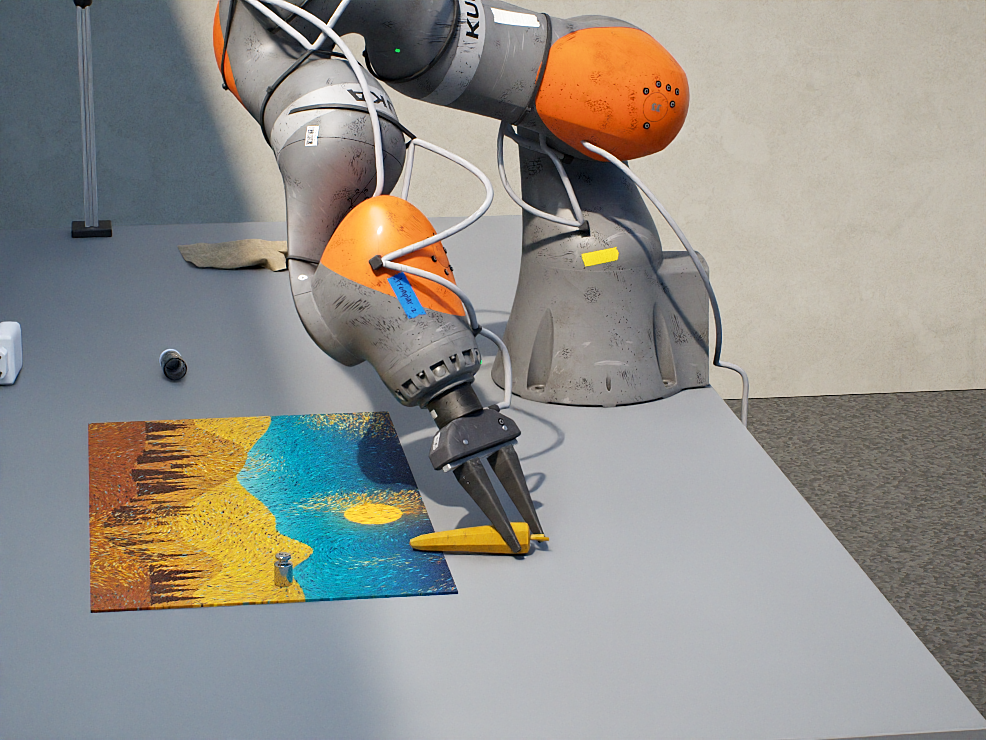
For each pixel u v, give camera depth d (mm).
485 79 2762
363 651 2214
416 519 2531
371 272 2420
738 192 5458
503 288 3416
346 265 2430
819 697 2129
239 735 2046
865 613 2311
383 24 2671
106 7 5115
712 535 2503
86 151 3652
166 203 5257
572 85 2776
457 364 2430
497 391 2962
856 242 5538
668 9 5309
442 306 2434
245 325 3225
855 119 5452
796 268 5533
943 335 5639
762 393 5609
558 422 2850
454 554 2445
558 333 2911
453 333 2432
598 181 2940
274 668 2176
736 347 5566
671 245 5469
